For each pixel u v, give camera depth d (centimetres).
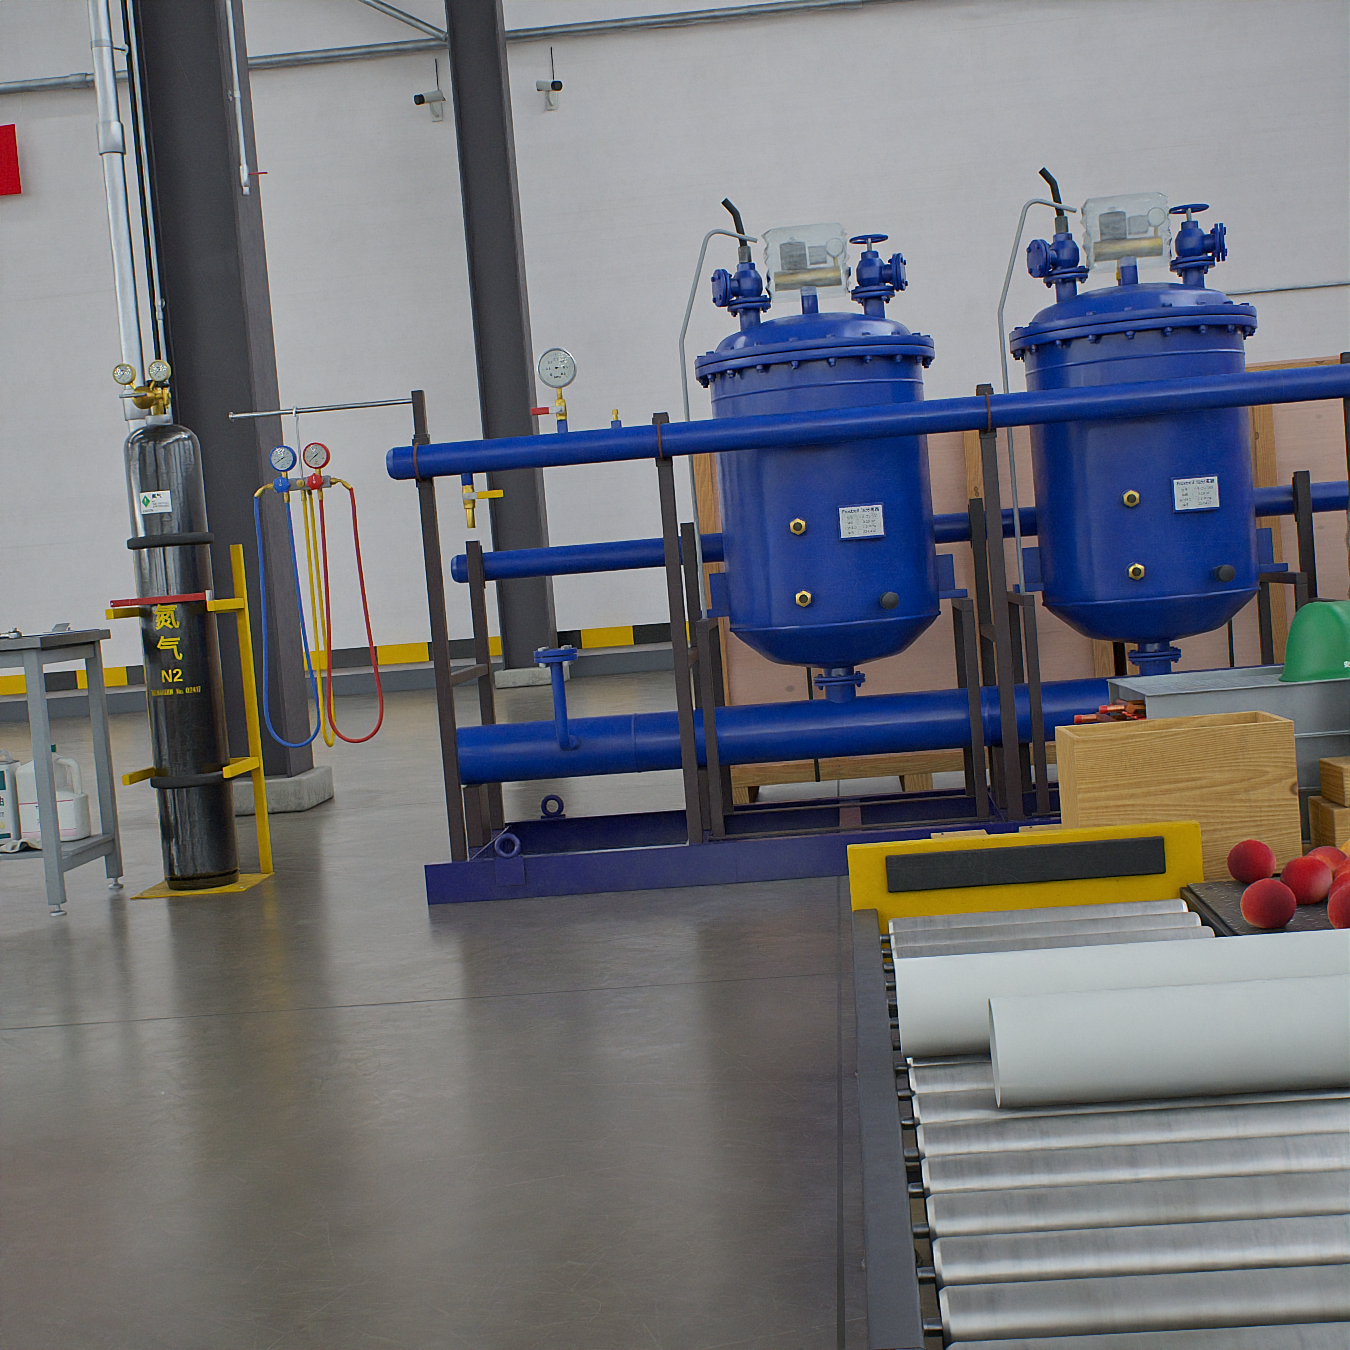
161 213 799.9
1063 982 223.9
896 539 539.5
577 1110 320.6
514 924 495.3
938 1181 188.6
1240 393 512.2
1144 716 371.4
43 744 569.2
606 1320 230.4
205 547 597.6
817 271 554.0
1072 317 534.3
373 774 918.1
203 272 800.2
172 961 483.4
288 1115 332.3
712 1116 310.8
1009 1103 204.0
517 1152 300.1
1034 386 548.8
